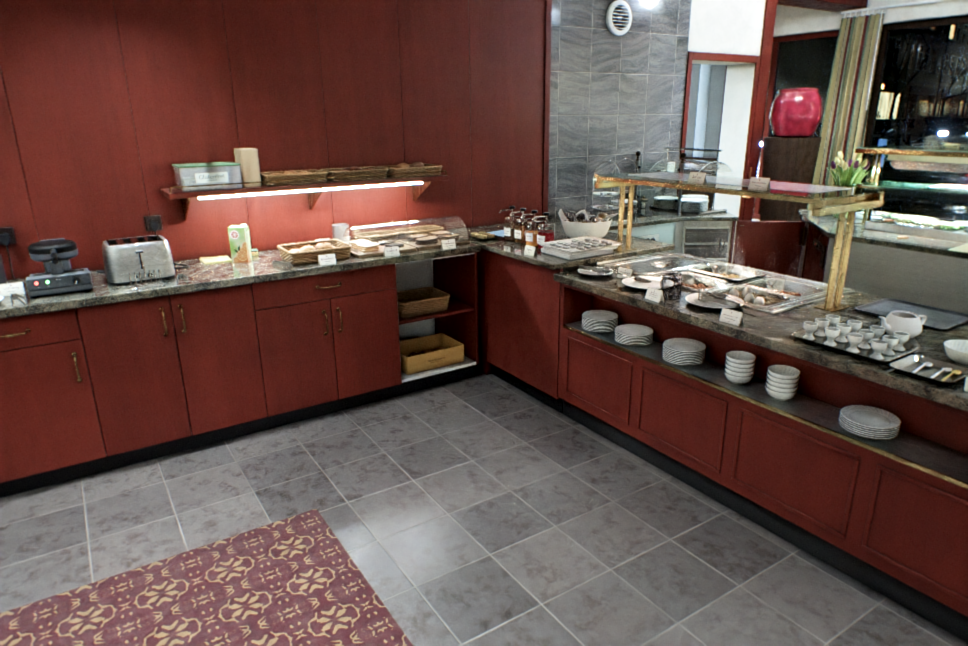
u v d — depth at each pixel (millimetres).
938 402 1999
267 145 3758
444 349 4163
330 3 3752
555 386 3736
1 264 3013
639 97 5227
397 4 3967
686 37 5343
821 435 2399
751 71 5927
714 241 5081
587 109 4969
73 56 3162
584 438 3504
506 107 4571
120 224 3451
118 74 3280
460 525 2772
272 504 2933
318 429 3631
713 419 2810
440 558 2567
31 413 2932
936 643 2137
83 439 3076
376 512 2867
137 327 3083
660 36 5187
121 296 2985
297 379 3594
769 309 2790
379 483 3093
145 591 2402
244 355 3398
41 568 2529
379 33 3951
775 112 5969
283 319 3464
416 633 2196
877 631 2188
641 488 3033
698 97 6478
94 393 3052
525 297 3831
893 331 2440
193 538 2701
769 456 2604
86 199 3339
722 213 5178
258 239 3864
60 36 3115
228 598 2363
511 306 3972
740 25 5657
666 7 5145
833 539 2432
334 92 3892
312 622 2248
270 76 3674
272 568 2518
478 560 2553
